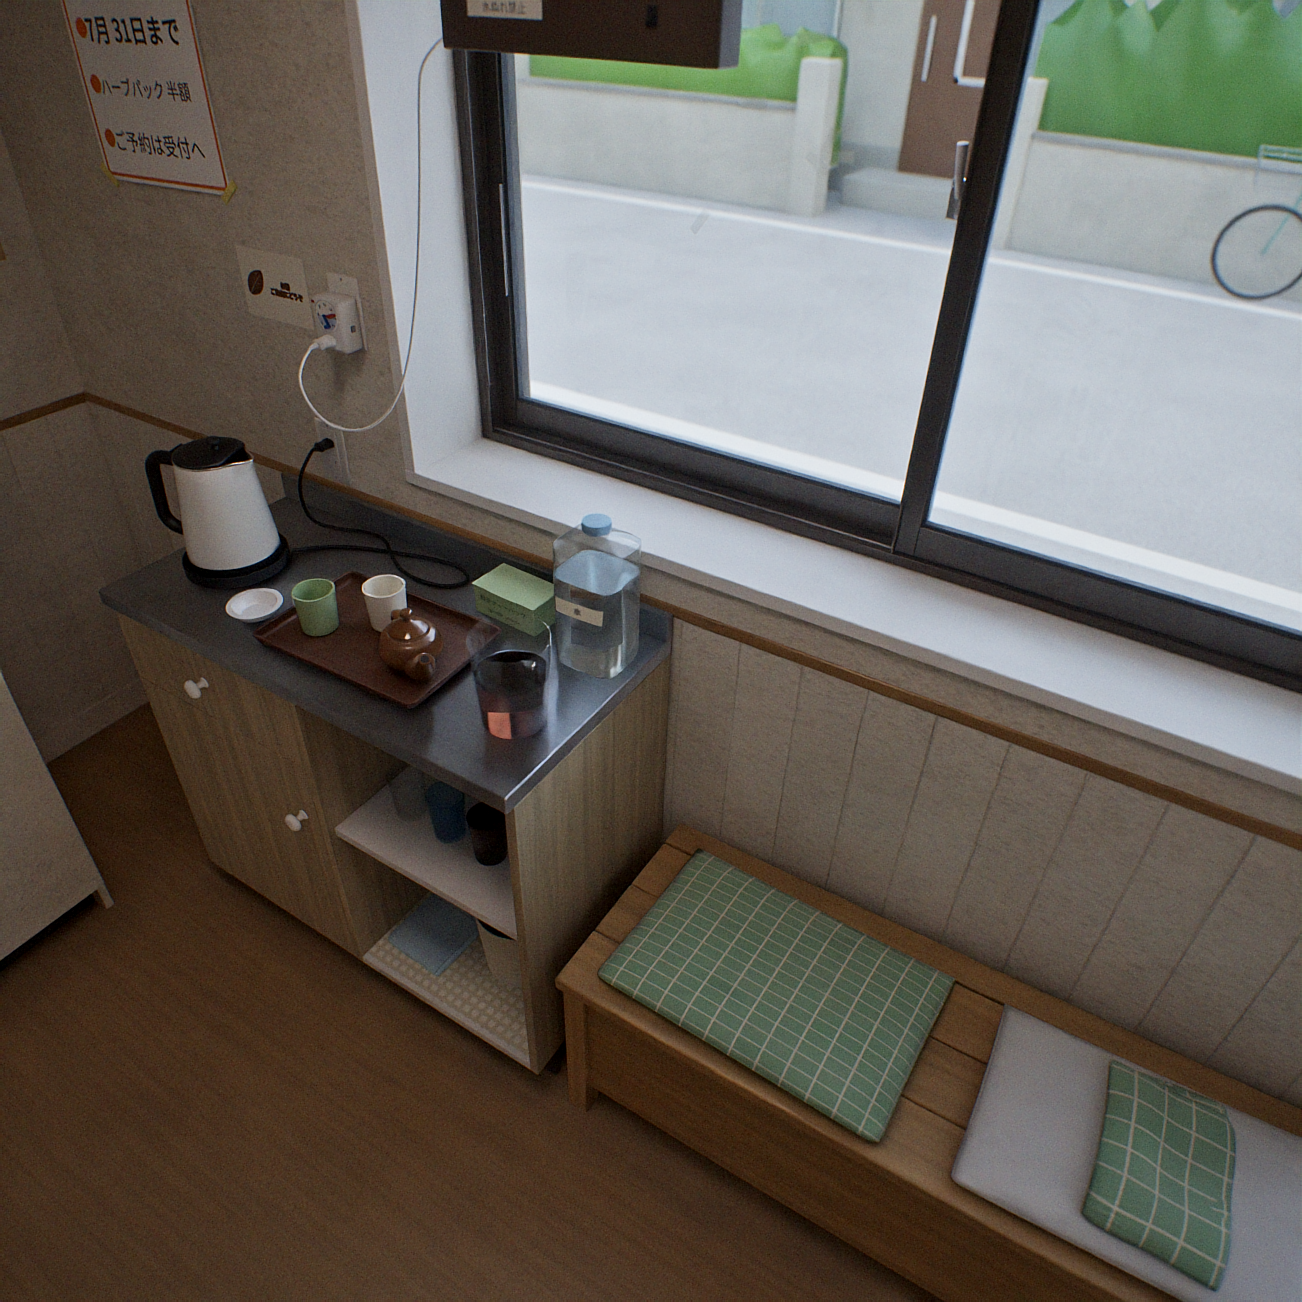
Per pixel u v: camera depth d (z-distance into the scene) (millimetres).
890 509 1435
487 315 1634
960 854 1427
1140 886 1282
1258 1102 1296
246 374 1772
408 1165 1598
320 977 1891
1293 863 1143
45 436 2085
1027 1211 1151
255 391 1783
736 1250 1505
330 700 1368
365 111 1303
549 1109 1688
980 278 1170
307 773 1532
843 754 1452
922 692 1317
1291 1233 1118
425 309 1525
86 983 1856
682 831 1687
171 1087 1691
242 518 1558
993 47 1022
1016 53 1022
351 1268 1464
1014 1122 1231
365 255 1457
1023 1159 1191
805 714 1452
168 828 2195
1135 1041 1372
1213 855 1198
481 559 1645
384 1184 1571
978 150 1092
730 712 1536
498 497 1573
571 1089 1663
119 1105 1659
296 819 1597
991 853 1394
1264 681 1221
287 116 1397
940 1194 1191
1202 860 1210
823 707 1425
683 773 1677
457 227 1523
